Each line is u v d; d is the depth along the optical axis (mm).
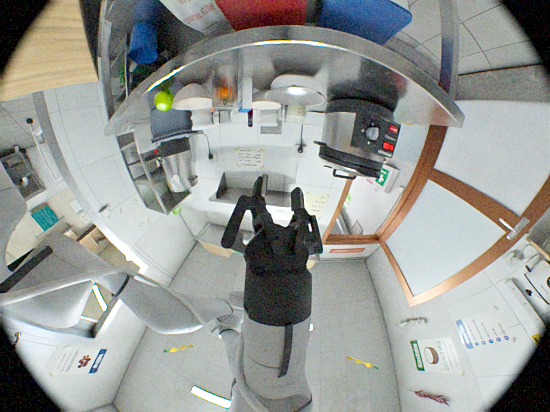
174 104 176
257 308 67
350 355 398
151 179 554
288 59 121
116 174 427
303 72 156
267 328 55
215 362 368
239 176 890
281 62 132
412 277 492
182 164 586
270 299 69
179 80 129
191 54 80
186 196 978
